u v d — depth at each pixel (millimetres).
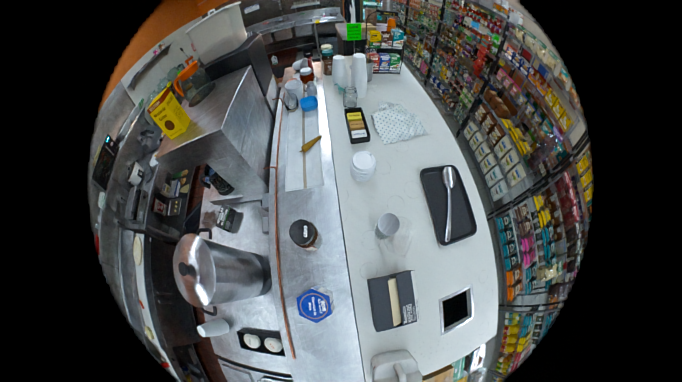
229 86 539
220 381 708
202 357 883
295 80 936
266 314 645
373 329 468
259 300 677
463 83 1678
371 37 810
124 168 857
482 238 570
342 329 496
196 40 1901
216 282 342
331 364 420
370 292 480
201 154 494
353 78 832
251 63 631
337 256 622
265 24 2616
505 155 1309
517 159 1119
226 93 516
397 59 961
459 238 569
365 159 662
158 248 966
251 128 648
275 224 669
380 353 413
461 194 662
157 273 830
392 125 819
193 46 1883
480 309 431
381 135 808
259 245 801
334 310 532
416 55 2664
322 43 3066
